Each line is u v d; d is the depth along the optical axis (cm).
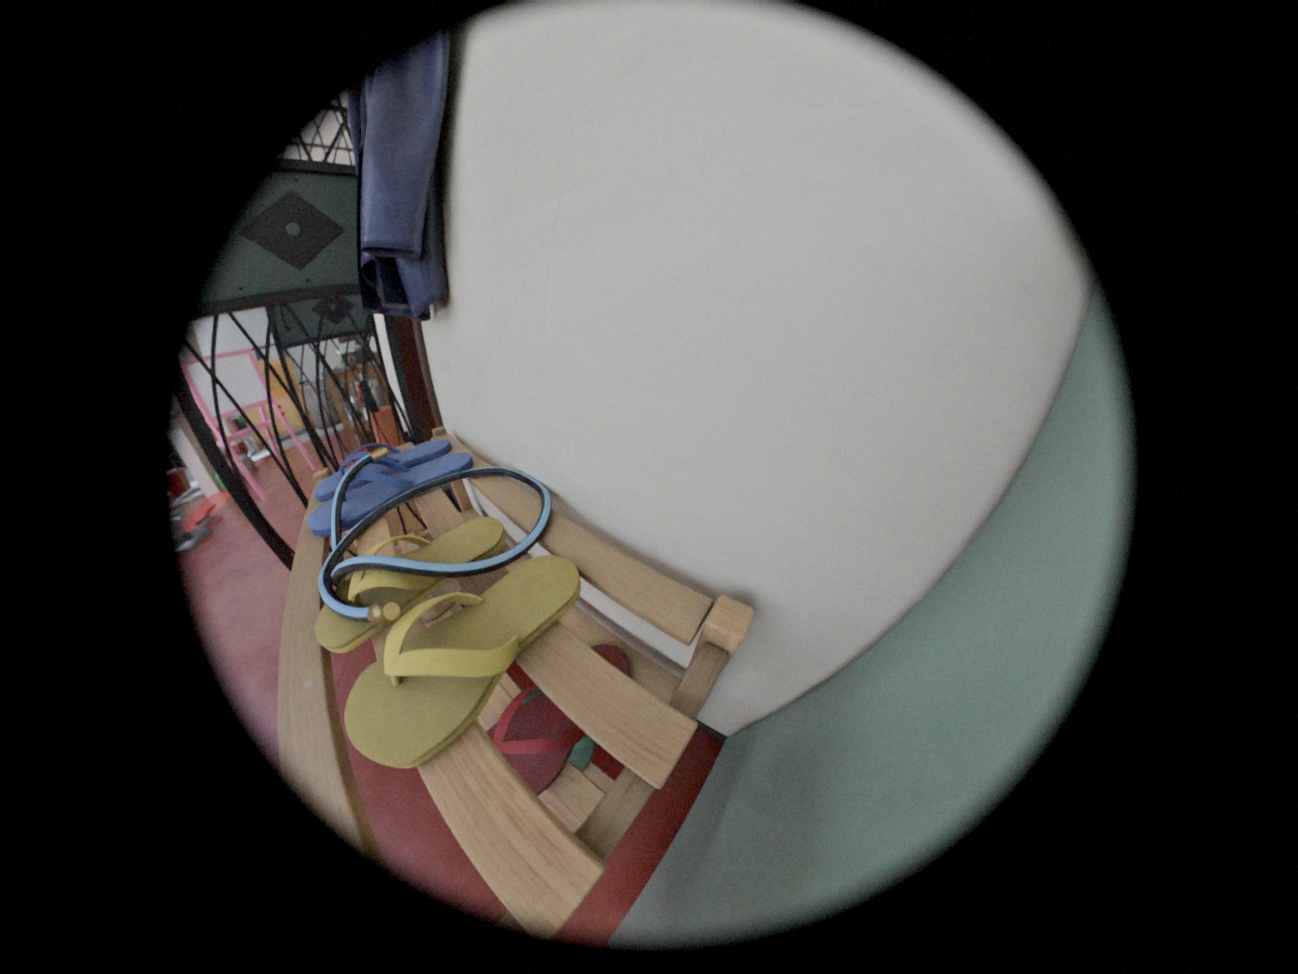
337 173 18.2
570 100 9.5
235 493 20.0
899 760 5.4
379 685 8.6
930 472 9.0
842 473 11.8
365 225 16.2
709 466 16.6
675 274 12.6
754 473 15.0
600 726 10.3
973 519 8.0
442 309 34.1
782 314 10.6
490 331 26.3
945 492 8.7
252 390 80.6
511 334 23.9
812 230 8.1
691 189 9.8
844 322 9.2
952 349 6.7
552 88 9.4
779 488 14.3
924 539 9.9
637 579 20.1
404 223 18.4
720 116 7.1
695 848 13.8
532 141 12.5
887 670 9.9
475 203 19.4
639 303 14.7
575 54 7.2
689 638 15.5
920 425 8.7
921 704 6.3
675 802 29.2
